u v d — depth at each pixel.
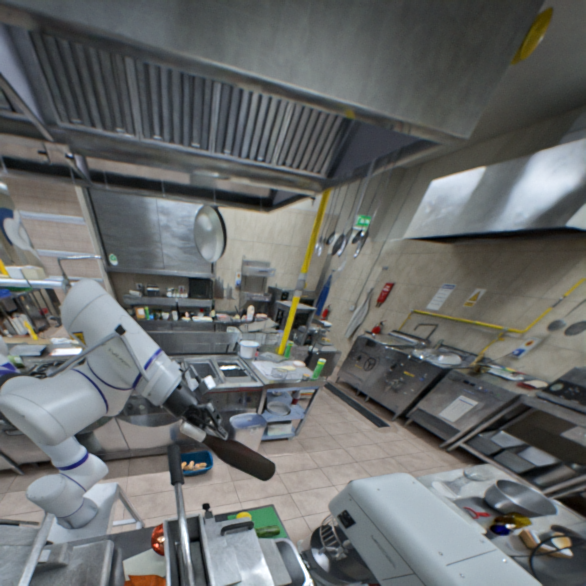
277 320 3.874
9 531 0.520
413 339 3.275
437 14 0.630
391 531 0.585
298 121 1.193
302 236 3.504
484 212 1.947
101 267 2.850
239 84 0.671
